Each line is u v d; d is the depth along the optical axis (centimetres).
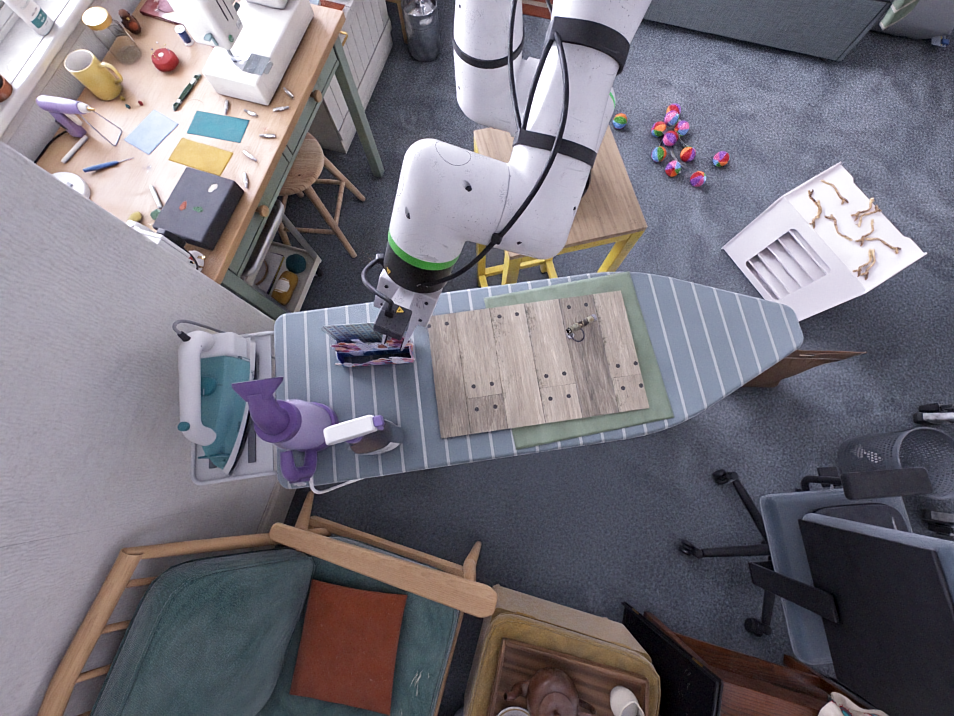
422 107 211.9
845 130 209.9
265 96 119.0
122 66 125.2
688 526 163.3
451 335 87.9
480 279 174.2
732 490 166.8
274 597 110.3
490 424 83.4
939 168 204.6
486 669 114.9
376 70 211.4
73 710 88.5
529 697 105.7
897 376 178.7
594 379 85.7
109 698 82.0
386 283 61.5
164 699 87.7
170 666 87.4
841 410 174.9
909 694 81.7
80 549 79.6
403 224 50.4
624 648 119.4
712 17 211.6
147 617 85.3
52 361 65.7
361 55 192.2
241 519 134.5
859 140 208.4
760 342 88.3
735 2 202.9
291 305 169.2
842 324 184.4
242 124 120.1
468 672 150.7
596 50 44.1
